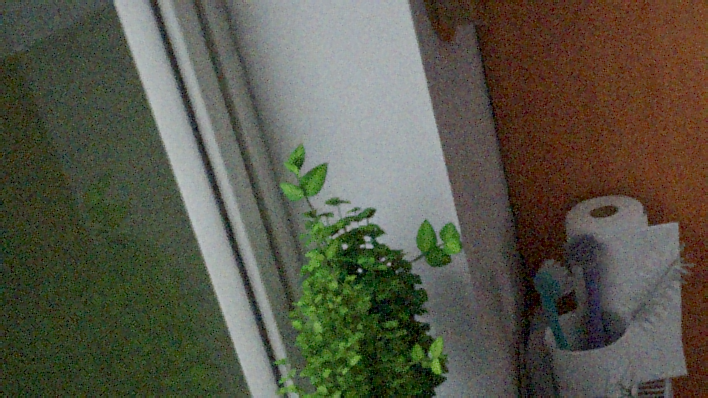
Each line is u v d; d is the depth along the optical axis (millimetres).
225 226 1139
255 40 1145
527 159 1491
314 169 1070
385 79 1143
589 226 1408
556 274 1322
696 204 1483
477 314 1261
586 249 1398
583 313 1453
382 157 1186
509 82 1443
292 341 1233
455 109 1256
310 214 1089
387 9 1107
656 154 1458
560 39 1405
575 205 1512
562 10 1387
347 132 1178
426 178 1189
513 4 1393
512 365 1418
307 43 1137
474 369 1298
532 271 1572
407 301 1169
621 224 1397
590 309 1435
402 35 1117
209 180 1116
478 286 1274
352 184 1207
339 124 1175
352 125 1173
